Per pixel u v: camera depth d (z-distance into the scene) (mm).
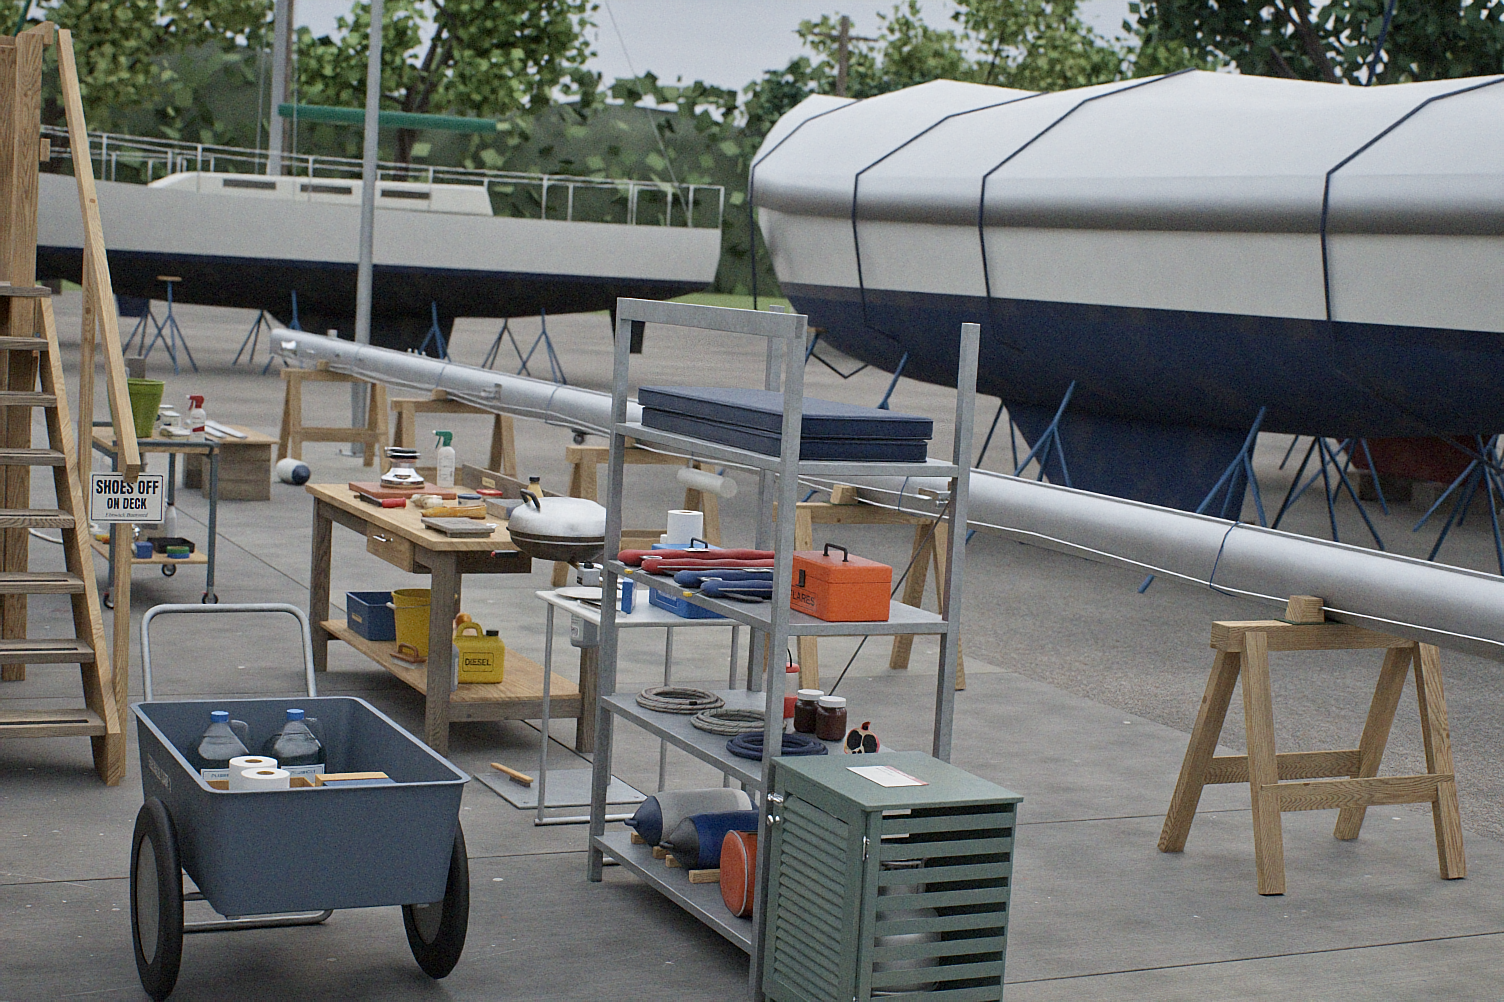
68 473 8262
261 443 15662
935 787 5326
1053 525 8625
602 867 6668
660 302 6225
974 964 5295
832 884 5264
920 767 5535
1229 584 7663
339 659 9993
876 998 5190
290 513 15267
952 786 5347
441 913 5551
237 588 11848
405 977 5676
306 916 6066
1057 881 6971
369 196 19497
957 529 5739
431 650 8121
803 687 9795
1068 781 8399
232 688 9201
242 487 15892
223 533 14024
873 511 10109
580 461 12269
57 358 8705
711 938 6168
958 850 5237
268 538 13916
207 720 5982
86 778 7532
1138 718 9722
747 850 5848
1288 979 6090
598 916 6312
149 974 5317
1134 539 8142
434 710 8123
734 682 6955
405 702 9134
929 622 5739
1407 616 6850
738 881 5851
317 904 5171
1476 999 5998
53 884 6285
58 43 8861
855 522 10076
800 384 5499
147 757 5764
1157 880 7050
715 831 6240
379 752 5890
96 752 7643
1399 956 6362
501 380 14486
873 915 5159
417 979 5667
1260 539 7533
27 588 7799
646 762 8302
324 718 6119
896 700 9813
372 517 8718
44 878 6337
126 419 7501
